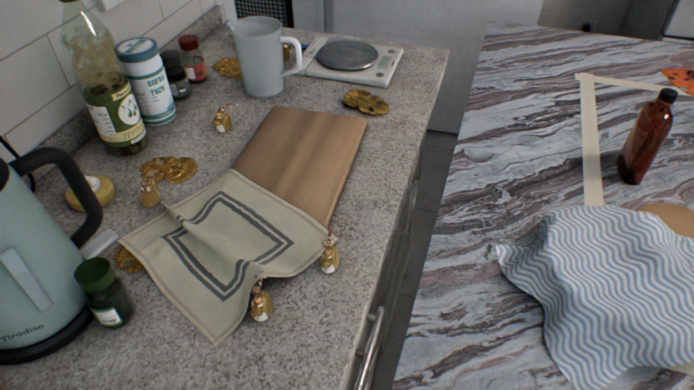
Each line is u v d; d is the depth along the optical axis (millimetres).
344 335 613
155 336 612
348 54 1113
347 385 841
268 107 996
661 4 1811
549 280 803
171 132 932
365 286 668
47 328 584
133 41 881
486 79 1406
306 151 863
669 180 1082
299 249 715
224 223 752
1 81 735
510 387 735
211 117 970
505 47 1554
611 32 2379
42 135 825
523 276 841
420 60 1144
